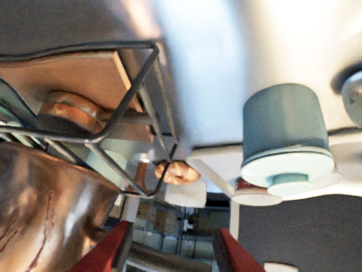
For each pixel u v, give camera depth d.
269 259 1.362
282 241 1.398
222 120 0.286
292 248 1.324
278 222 1.512
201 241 4.904
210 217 4.936
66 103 0.240
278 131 0.184
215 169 0.455
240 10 0.150
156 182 0.654
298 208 1.485
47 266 0.151
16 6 0.167
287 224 1.461
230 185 0.544
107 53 0.195
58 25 0.180
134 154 0.454
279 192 0.203
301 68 0.186
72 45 0.202
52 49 0.206
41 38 0.195
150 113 0.201
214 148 0.359
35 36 0.192
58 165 0.172
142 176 0.440
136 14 0.167
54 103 0.238
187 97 0.253
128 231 0.078
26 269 0.144
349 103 0.160
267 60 0.187
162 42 0.189
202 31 0.173
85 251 0.186
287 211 1.523
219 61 0.198
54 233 0.156
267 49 0.177
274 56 0.182
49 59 0.206
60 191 0.169
